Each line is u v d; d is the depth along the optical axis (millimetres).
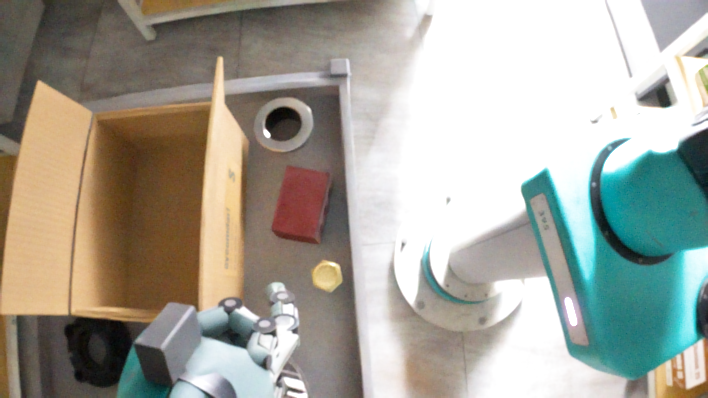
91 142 358
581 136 424
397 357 1208
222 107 355
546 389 1192
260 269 440
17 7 1306
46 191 296
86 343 399
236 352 169
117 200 411
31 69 1417
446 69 1467
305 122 446
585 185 409
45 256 289
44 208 293
